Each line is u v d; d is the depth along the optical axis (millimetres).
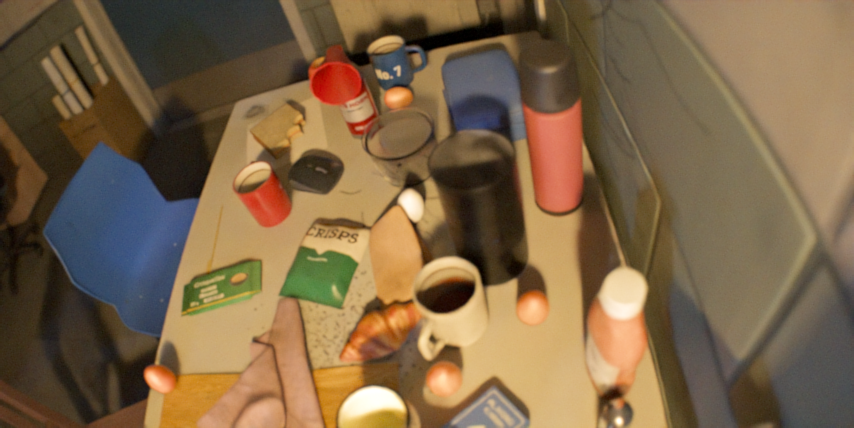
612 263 668
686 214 441
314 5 2195
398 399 499
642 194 595
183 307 787
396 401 515
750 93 267
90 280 1106
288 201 876
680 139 422
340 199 875
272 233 860
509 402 559
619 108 632
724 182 339
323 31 2305
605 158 779
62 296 2007
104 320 1830
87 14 2013
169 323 778
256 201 817
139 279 1255
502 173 648
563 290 661
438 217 797
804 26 184
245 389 659
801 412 227
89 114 2154
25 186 2593
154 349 1671
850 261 179
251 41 2407
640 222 628
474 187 682
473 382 606
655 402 525
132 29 2245
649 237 593
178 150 2532
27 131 2537
